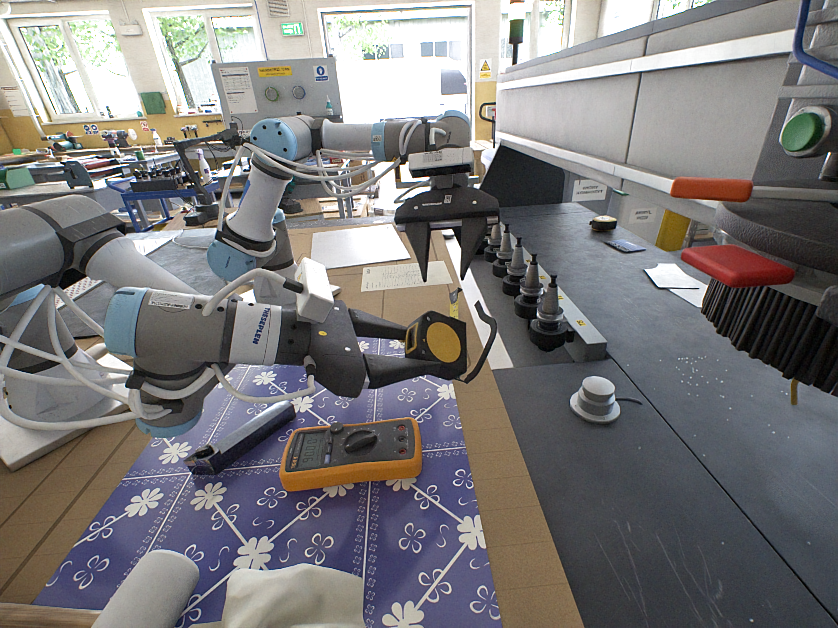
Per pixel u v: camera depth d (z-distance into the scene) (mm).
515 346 1039
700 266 200
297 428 588
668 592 385
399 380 425
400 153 643
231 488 500
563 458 533
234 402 648
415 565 405
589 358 745
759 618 362
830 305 133
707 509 458
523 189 1759
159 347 350
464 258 536
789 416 578
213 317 364
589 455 535
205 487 503
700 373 674
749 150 499
